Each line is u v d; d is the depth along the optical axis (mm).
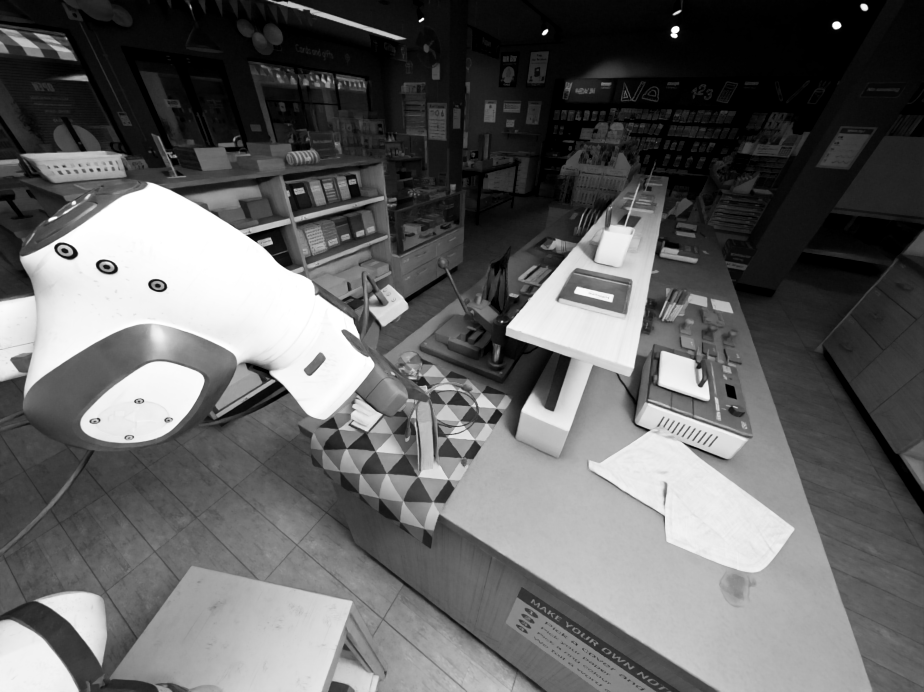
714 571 607
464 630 1199
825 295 3756
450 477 745
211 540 1418
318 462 843
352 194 2316
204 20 5409
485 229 5497
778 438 873
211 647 603
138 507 1524
